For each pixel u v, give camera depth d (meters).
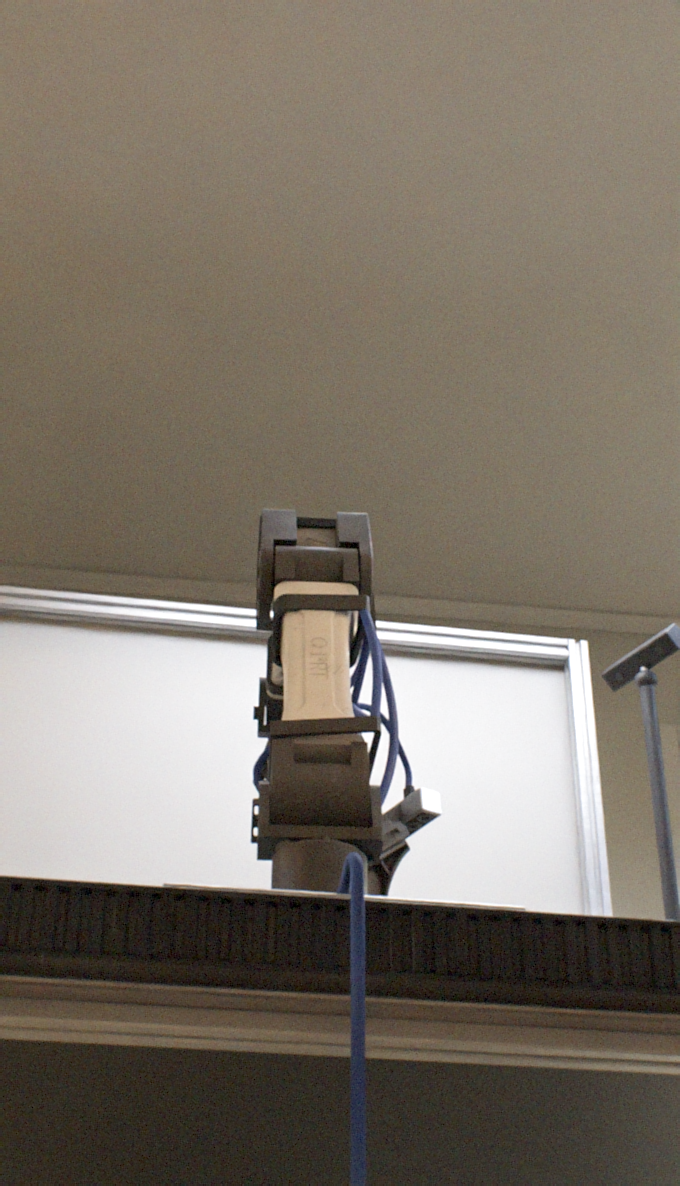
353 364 2.791
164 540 3.224
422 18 2.207
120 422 2.918
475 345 2.752
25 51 2.249
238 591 3.354
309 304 2.668
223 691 2.289
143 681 2.275
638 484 3.077
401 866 2.195
